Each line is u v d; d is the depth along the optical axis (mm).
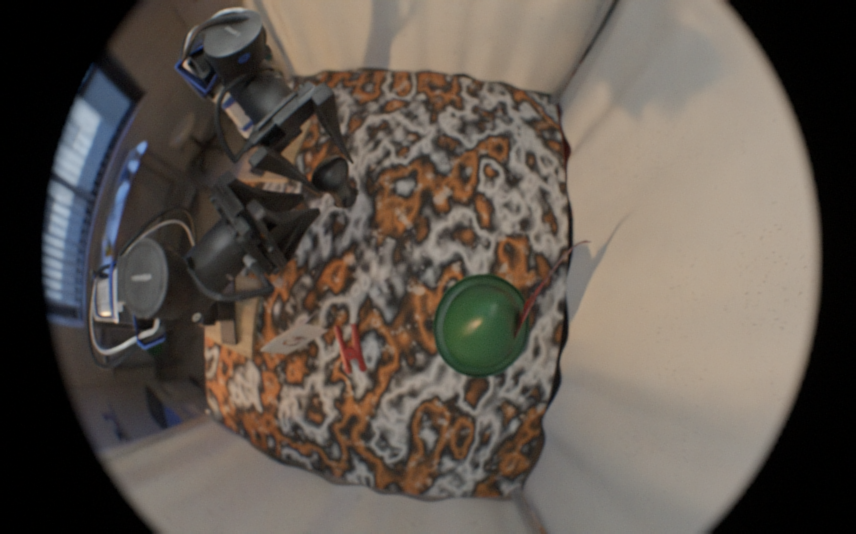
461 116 662
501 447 499
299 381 522
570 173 613
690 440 118
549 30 430
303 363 531
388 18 480
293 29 473
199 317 160
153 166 1066
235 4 686
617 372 328
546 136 659
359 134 646
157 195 1213
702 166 174
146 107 701
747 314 95
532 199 617
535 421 512
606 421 313
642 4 154
